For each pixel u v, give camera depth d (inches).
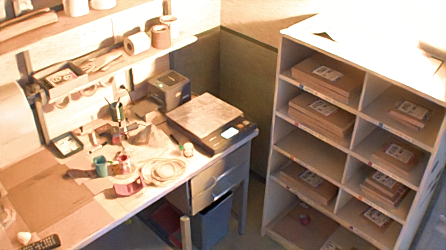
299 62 92.14
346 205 95.49
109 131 95.22
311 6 94.57
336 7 90.01
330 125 84.82
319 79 82.23
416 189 74.65
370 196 85.18
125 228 109.55
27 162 85.85
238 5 110.52
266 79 114.50
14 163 85.60
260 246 114.07
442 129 66.12
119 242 105.70
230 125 95.02
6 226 70.46
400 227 89.82
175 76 102.34
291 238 110.11
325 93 82.28
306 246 107.94
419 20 77.53
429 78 69.71
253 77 117.76
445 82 69.07
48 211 75.18
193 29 111.77
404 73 70.69
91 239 71.62
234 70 122.15
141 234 108.16
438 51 77.21
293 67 85.82
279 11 101.75
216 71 125.87
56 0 79.96
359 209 94.45
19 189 79.31
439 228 89.78
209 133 90.86
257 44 111.54
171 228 118.37
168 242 107.26
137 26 97.98
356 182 88.55
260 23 107.73
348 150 82.99
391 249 84.97
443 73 71.66
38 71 83.63
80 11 76.73
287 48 86.36
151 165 86.65
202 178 90.55
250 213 123.80
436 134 72.18
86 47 90.09
